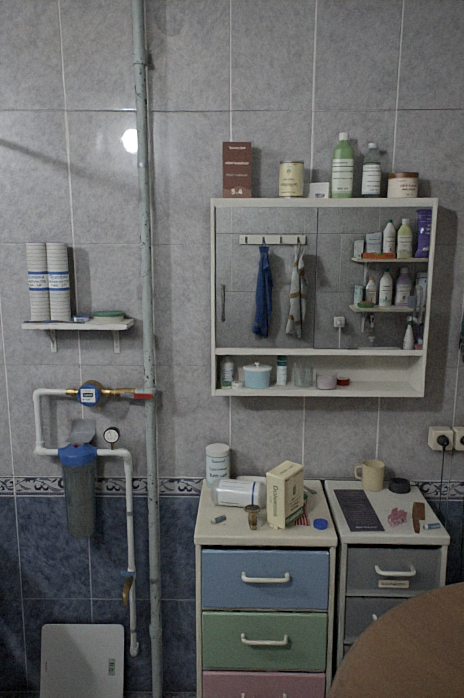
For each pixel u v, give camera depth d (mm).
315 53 1788
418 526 1737
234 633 1742
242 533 1698
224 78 1806
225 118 1829
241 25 1776
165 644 2212
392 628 1476
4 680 2254
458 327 1948
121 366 1997
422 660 1372
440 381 1987
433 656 1385
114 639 2176
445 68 1790
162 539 2126
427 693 1279
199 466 2066
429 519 1785
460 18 1762
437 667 1352
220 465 1954
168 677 2240
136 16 1716
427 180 1855
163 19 1777
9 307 1963
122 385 2011
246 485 1828
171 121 1834
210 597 1720
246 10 1767
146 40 1790
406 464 2050
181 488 2084
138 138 1785
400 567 1868
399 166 1848
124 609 2185
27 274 1940
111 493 2093
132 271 1931
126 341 1979
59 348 1989
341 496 1923
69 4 1774
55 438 2054
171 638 2206
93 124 1841
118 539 2129
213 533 1698
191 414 2027
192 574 2152
